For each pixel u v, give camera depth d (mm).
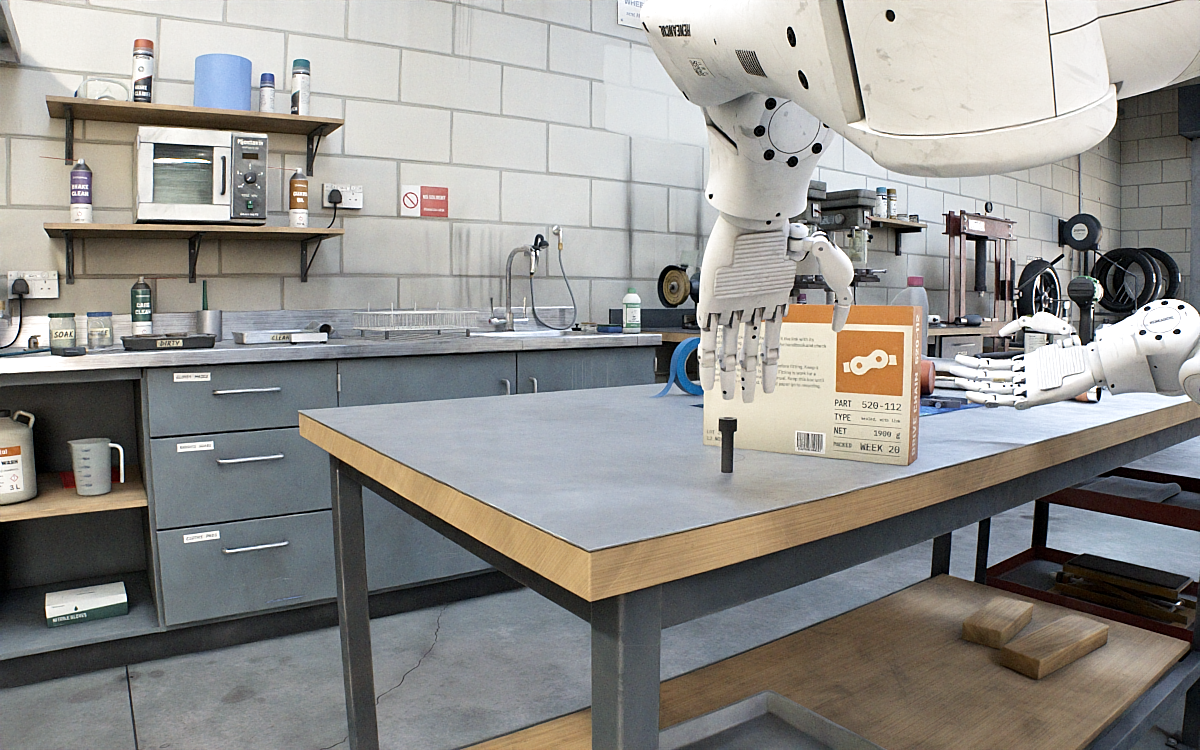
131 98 2396
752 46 347
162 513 2031
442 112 3065
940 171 240
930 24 219
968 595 1973
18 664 1880
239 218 2359
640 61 3610
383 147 2935
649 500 647
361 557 1178
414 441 915
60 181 2293
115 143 2384
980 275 4922
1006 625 1662
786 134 526
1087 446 993
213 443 2106
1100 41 220
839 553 716
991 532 3382
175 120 2409
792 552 676
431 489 737
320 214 2817
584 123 3459
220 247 2616
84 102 2124
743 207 572
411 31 2959
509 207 3271
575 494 667
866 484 695
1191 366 760
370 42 2870
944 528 825
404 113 2973
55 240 2298
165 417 2026
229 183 2316
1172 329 786
